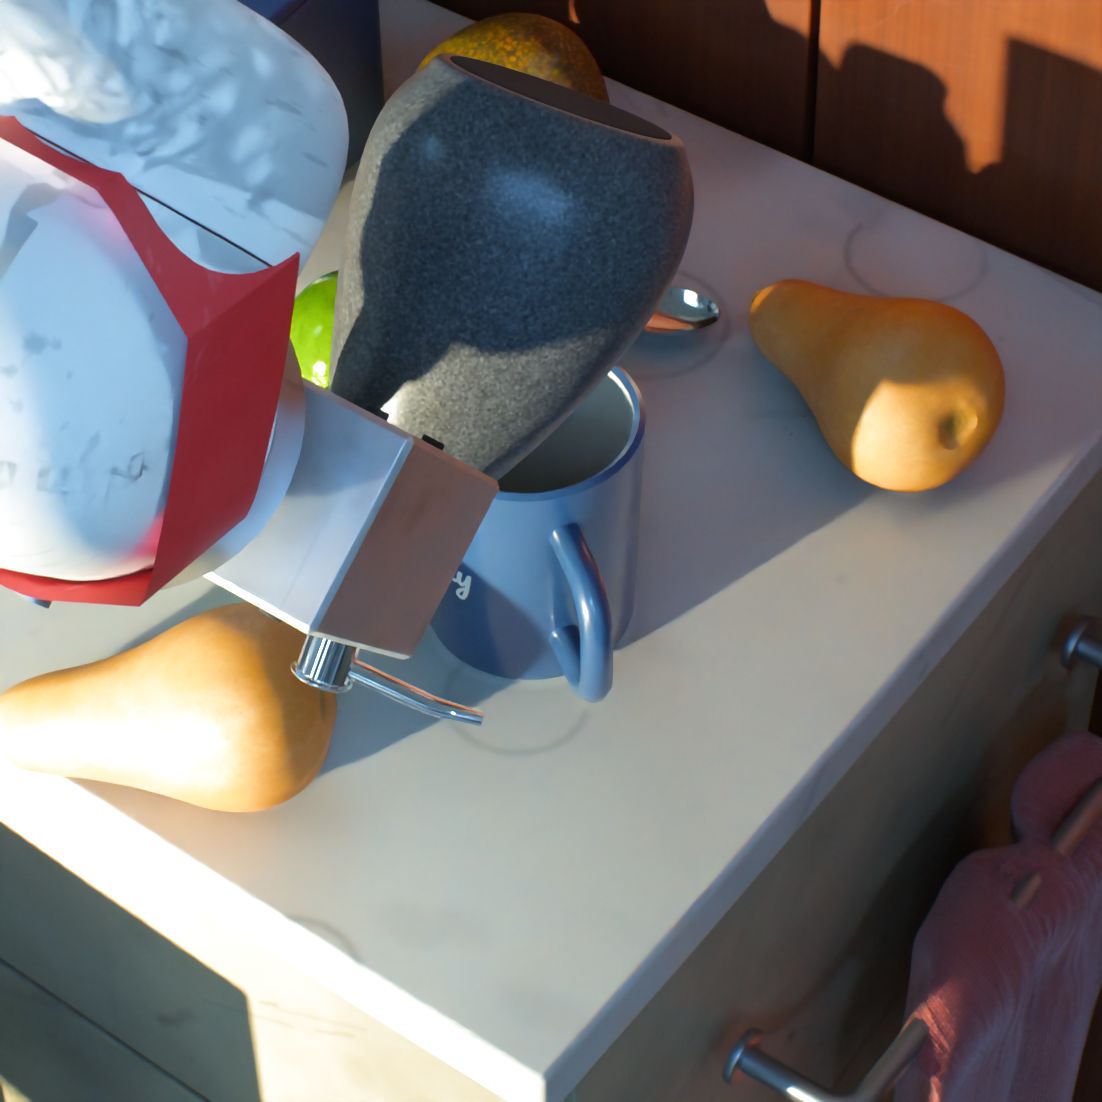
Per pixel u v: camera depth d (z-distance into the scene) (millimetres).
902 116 1198
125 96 570
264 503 643
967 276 1152
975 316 1135
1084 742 1120
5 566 593
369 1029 972
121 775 966
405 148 796
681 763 983
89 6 573
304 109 585
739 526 1061
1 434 562
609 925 936
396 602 708
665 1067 1011
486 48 1153
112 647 1036
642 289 800
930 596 1030
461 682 1015
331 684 850
